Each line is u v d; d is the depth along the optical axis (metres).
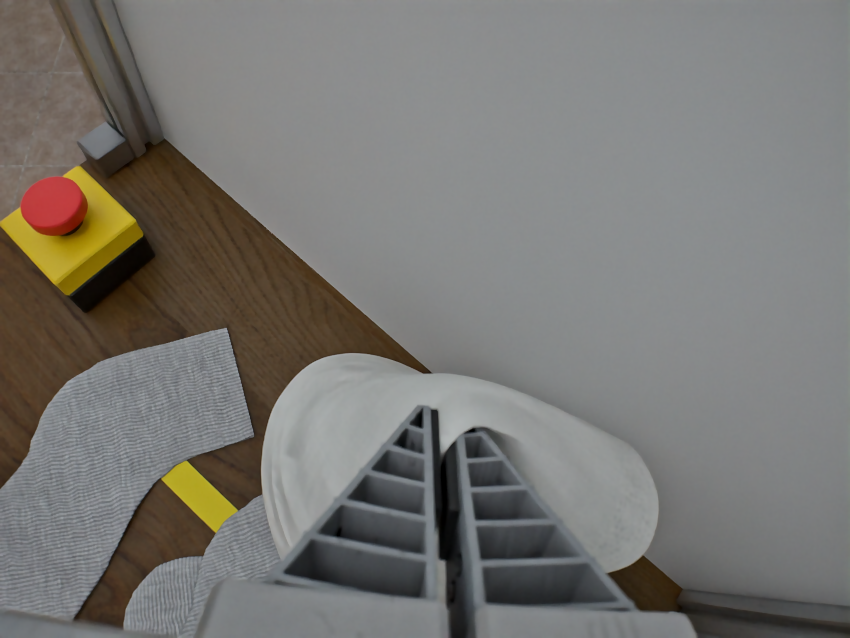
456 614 0.091
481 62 0.176
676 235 0.172
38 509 0.337
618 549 0.144
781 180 0.135
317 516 0.204
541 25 0.151
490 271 0.263
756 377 0.190
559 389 0.300
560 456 0.134
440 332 0.355
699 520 0.296
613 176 0.173
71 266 0.352
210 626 0.065
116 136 0.424
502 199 0.219
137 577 0.339
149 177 0.445
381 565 0.086
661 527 0.337
